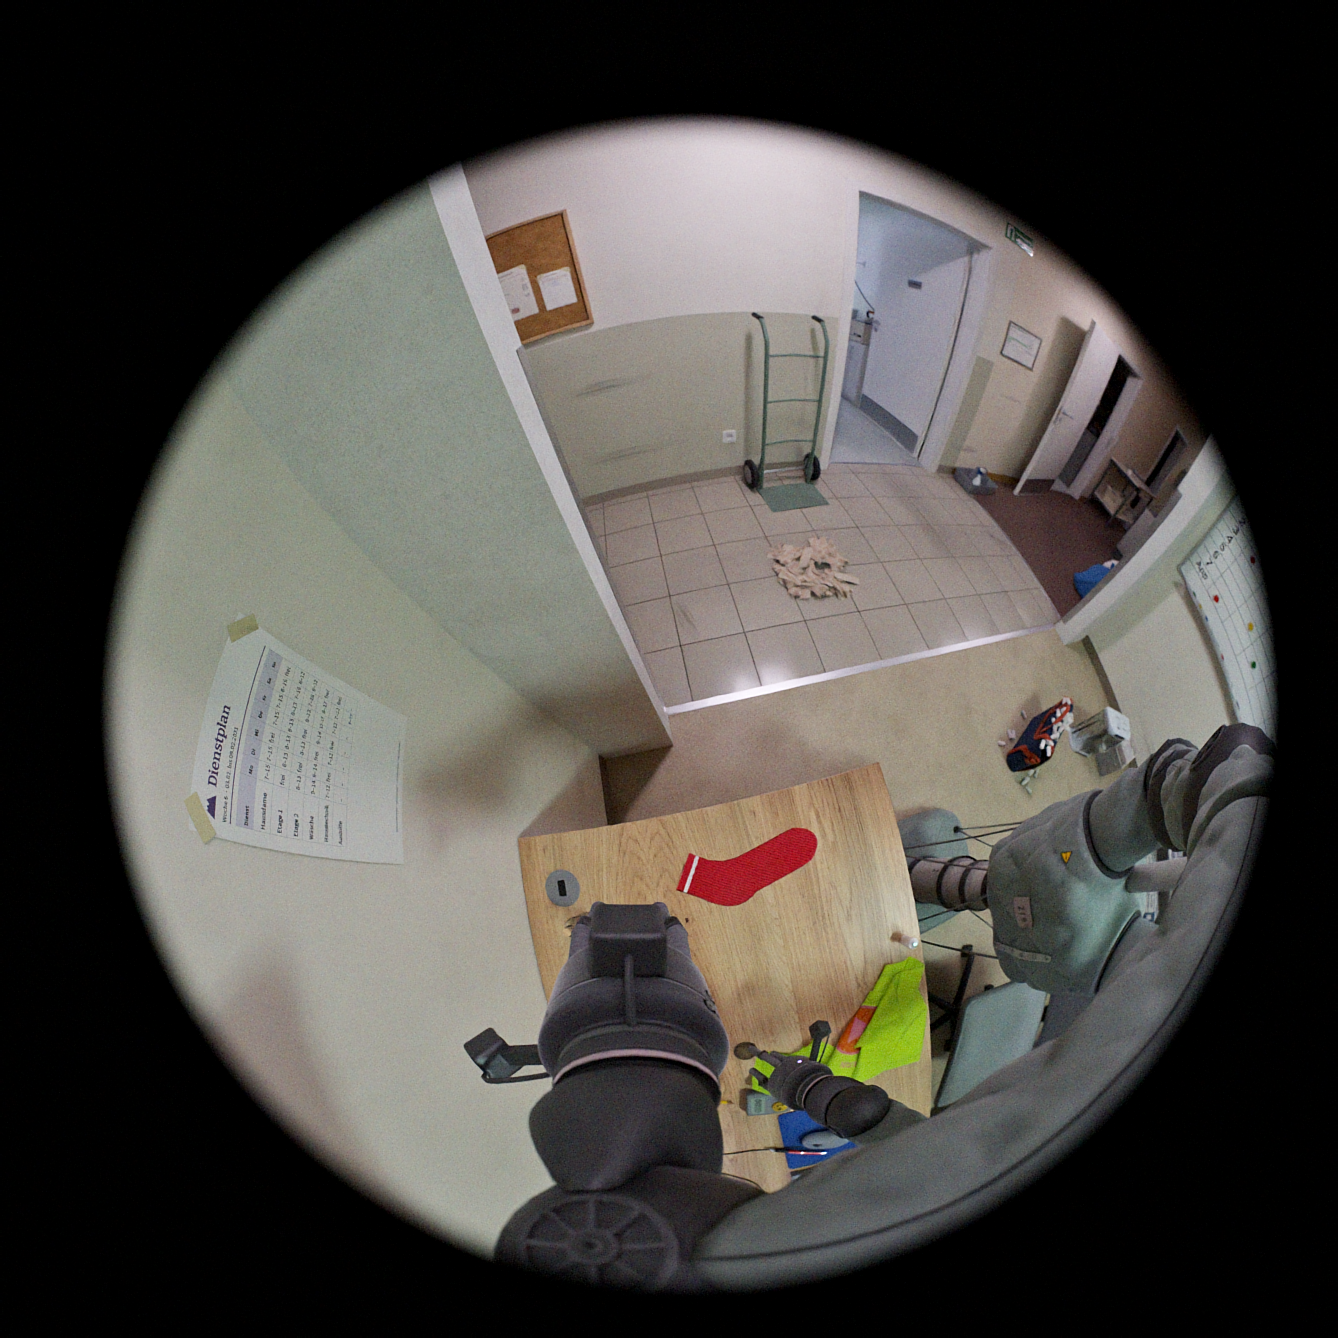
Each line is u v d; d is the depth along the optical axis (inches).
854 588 65.75
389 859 12.26
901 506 75.18
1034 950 12.53
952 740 52.42
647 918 5.34
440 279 3.63
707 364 52.80
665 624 66.10
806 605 65.01
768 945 20.94
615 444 68.50
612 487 79.96
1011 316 23.82
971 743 51.69
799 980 19.62
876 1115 6.60
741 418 66.85
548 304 33.00
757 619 64.70
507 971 17.77
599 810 48.42
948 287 28.38
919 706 55.43
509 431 11.02
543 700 34.48
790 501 76.84
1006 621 60.00
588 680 32.81
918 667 58.14
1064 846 12.59
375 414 7.32
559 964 21.31
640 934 4.74
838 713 56.59
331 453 7.50
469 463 11.68
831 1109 7.93
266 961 3.55
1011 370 40.14
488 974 15.87
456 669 22.28
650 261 28.83
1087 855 10.78
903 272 35.44
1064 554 67.28
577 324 38.72
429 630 19.49
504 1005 15.70
